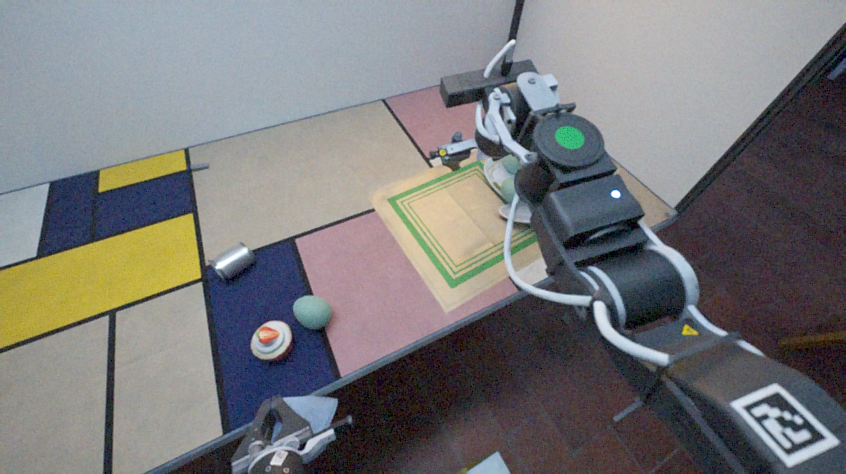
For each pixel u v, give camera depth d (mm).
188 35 776
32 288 690
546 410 1247
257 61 878
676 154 824
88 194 841
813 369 1369
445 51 1104
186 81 839
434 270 746
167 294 692
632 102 877
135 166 903
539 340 1401
